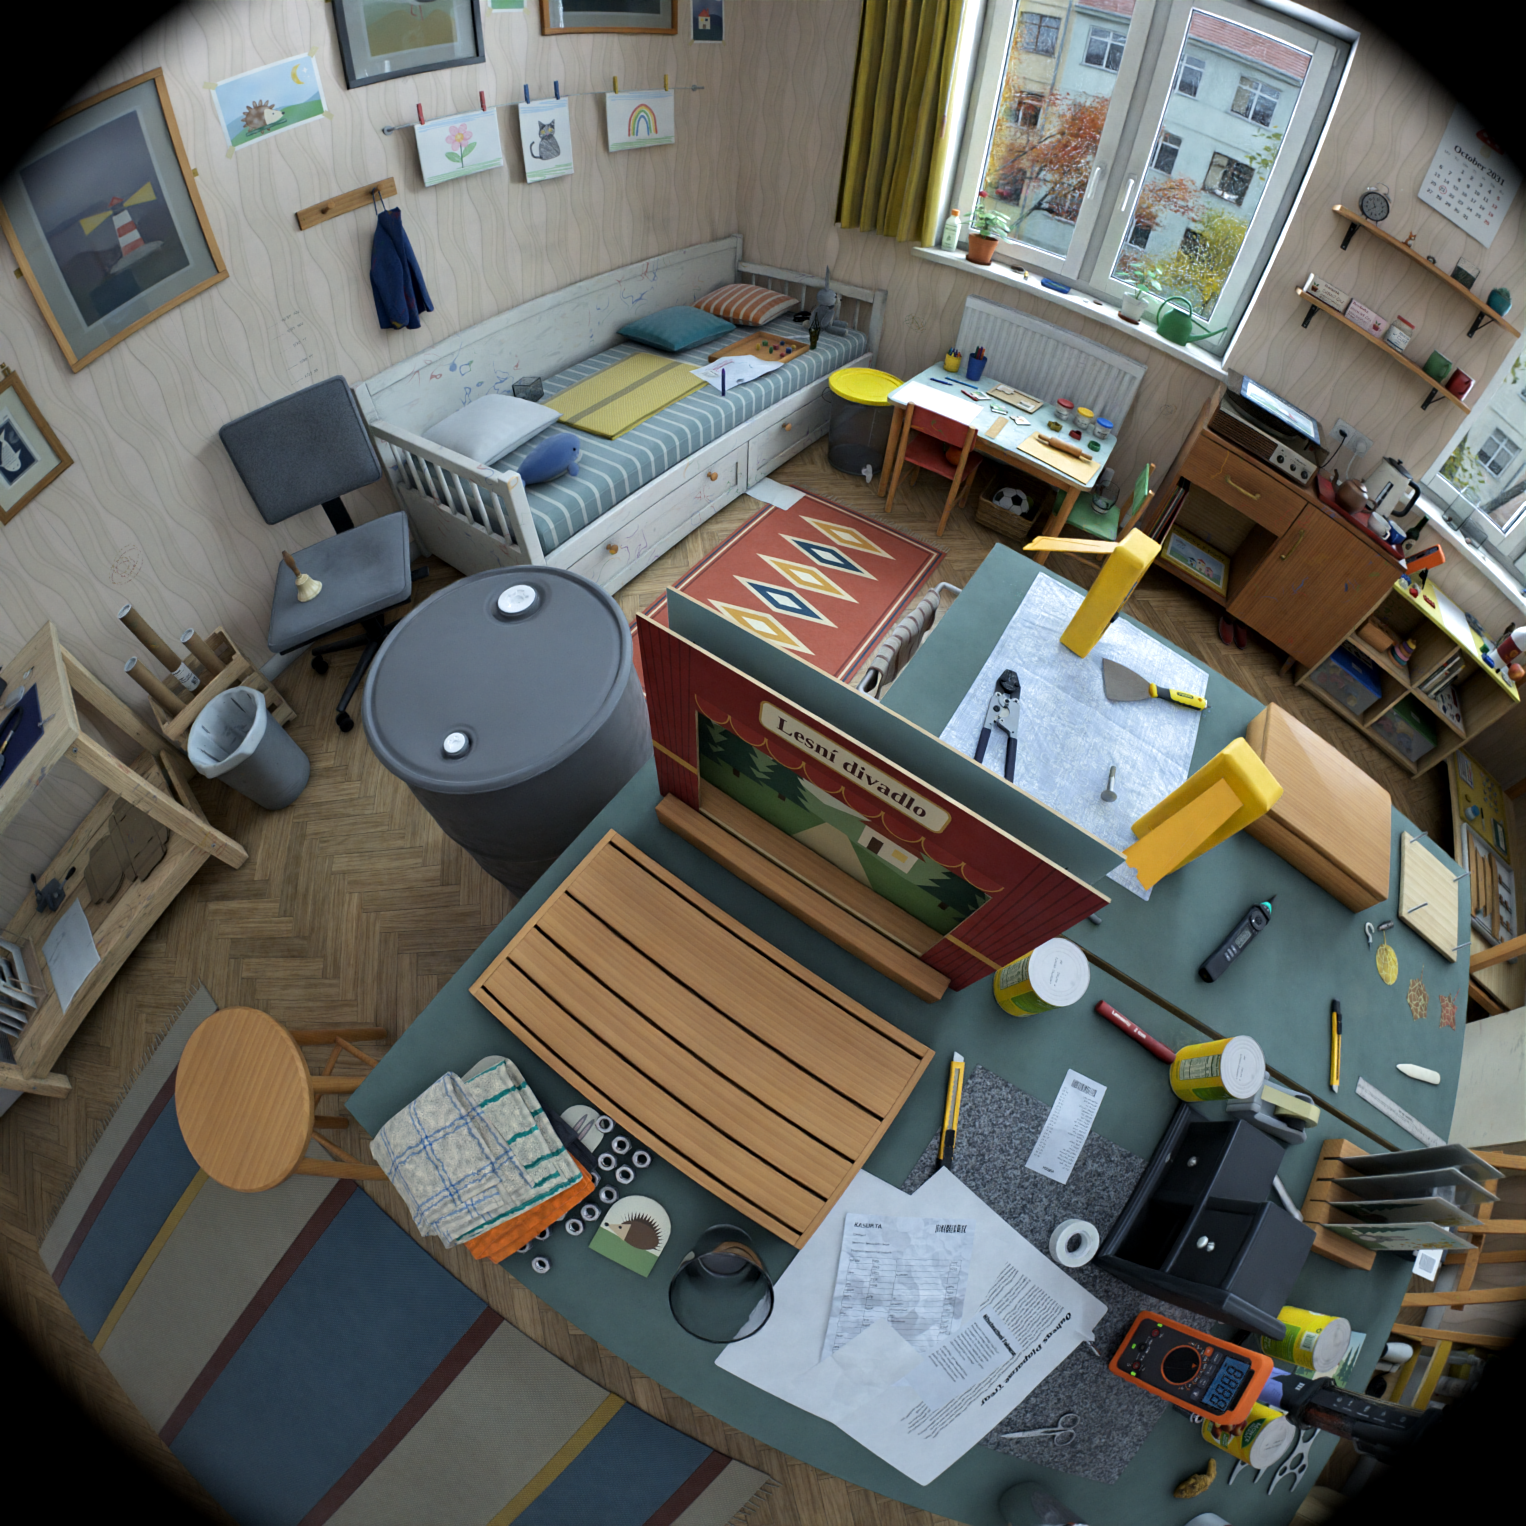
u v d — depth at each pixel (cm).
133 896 113.6
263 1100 65.1
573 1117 57.1
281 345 117.5
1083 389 197.9
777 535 216.5
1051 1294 47.3
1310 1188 49.7
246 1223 91.6
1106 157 136.8
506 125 120.2
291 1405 66.8
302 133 78.3
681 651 50.0
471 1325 89.9
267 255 96.3
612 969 63.7
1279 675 199.2
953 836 45.0
